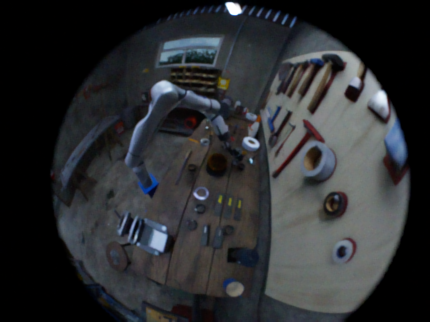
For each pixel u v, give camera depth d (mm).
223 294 370
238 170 837
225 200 677
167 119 2147
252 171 870
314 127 317
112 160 1405
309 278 169
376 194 78
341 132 190
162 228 461
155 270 350
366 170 112
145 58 731
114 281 439
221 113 1142
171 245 455
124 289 458
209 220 585
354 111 121
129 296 423
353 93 90
